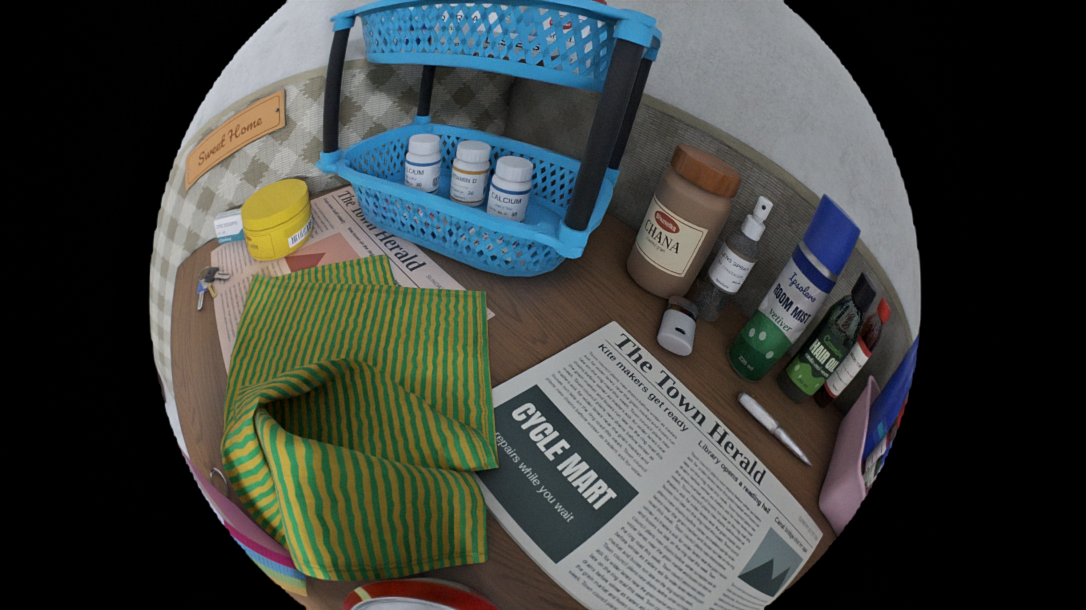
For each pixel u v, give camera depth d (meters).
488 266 0.324
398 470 0.138
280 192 0.281
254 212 0.248
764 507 0.187
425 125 0.430
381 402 0.204
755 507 0.188
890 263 0.192
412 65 0.390
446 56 0.212
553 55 0.218
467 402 0.226
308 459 0.101
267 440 0.093
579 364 0.272
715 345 0.325
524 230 0.267
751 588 0.120
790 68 0.214
